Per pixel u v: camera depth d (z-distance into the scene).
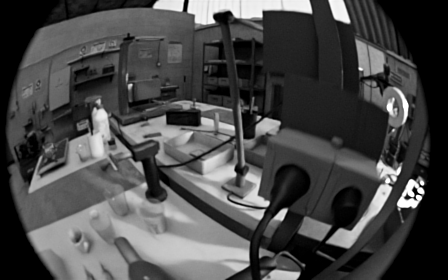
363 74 6.094
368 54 4.824
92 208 0.297
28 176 0.649
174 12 2.487
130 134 0.652
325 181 0.124
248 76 2.686
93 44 1.545
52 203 0.217
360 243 0.092
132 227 0.287
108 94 2.241
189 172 0.426
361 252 0.120
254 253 0.087
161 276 0.144
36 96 0.806
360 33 0.943
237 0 2.209
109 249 0.204
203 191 0.368
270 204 0.118
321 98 0.152
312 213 0.139
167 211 0.354
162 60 2.855
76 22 0.893
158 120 0.838
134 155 0.310
